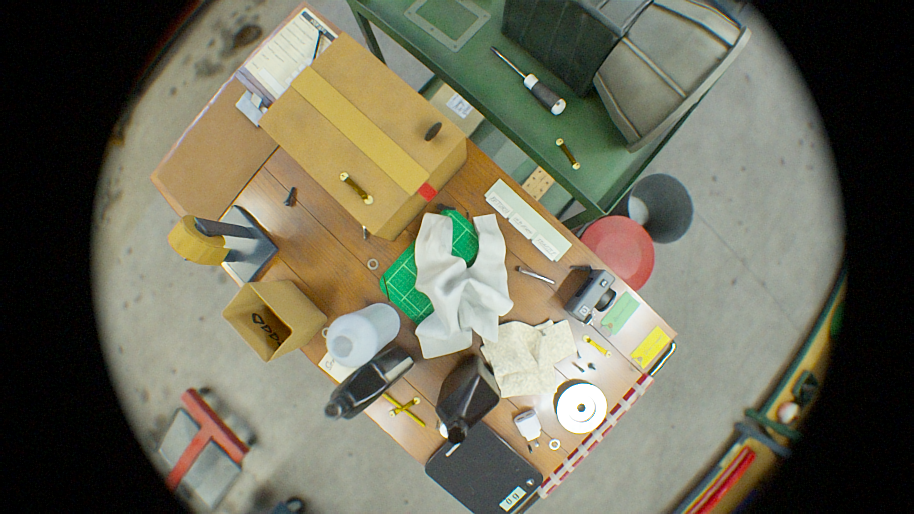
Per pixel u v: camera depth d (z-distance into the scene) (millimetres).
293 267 716
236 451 1299
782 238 1463
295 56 732
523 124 700
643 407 1443
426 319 684
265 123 580
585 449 731
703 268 1462
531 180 1308
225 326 1472
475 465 680
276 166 724
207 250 557
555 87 702
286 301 626
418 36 709
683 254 1465
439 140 576
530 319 708
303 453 1449
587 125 699
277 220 720
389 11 712
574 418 685
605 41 520
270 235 719
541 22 591
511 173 1343
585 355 704
